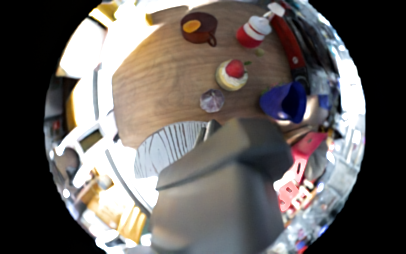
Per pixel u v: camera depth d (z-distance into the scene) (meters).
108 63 0.741
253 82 0.248
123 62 0.197
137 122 0.241
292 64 0.214
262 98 0.219
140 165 0.175
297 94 0.169
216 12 0.185
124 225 0.485
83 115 0.599
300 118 0.162
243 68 0.176
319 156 0.134
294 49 0.171
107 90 0.828
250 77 0.245
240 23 0.201
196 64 0.227
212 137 0.056
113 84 0.207
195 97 0.244
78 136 0.157
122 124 0.236
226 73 0.190
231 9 0.182
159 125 0.249
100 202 0.424
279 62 0.240
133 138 0.248
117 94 0.216
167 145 0.172
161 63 0.216
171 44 0.206
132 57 0.199
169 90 0.234
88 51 0.381
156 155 0.174
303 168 0.156
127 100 0.225
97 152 0.242
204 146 0.056
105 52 0.672
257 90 0.254
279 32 0.184
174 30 0.195
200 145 0.061
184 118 0.252
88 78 0.520
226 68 0.181
